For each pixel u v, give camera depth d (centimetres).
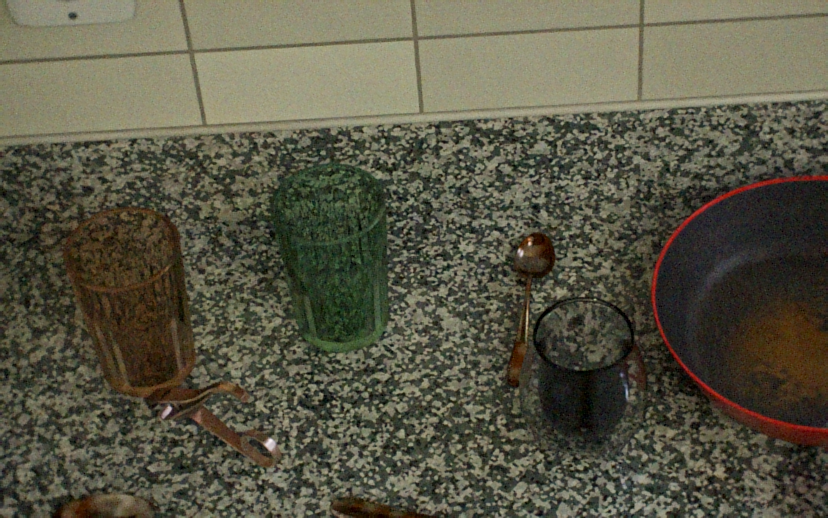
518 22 127.4
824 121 132.5
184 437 125.0
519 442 123.1
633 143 133.6
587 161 134.8
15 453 124.9
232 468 123.0
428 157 134.2
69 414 127.0
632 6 126.6
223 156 133.8
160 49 128.5
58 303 134.0
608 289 131.8
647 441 122.5
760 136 133.3
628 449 122.2
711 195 137.6
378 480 121.6
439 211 138.1
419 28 127.6
